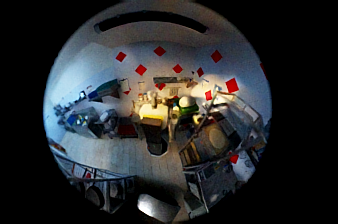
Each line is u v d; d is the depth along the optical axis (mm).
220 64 519
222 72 550
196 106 1463
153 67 1206
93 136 1321
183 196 412
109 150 1347
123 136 1654
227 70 440
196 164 569
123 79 1234
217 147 378
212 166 416
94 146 1279
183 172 868
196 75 1287
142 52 938
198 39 467
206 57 739
